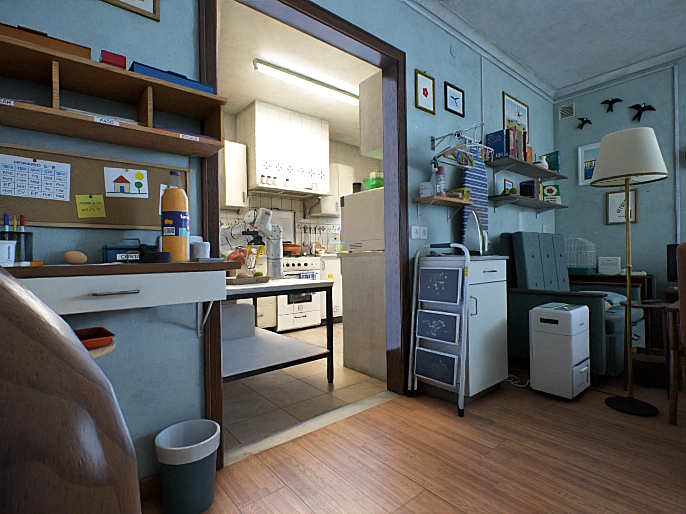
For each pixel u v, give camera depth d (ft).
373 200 8.203
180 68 4.492
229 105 12.983
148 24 4.264
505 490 4.226
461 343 6.358
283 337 9.190
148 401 4.223
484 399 6.876
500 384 7.650
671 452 4.967
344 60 10.118
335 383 7.869
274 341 8.770
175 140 3.939
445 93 8.177
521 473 4.547
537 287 8.951
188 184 4.491
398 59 7.117
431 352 6.722
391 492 4.223
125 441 0.179
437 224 7.974
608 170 6.245
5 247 3.016
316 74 10.871
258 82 11.311
